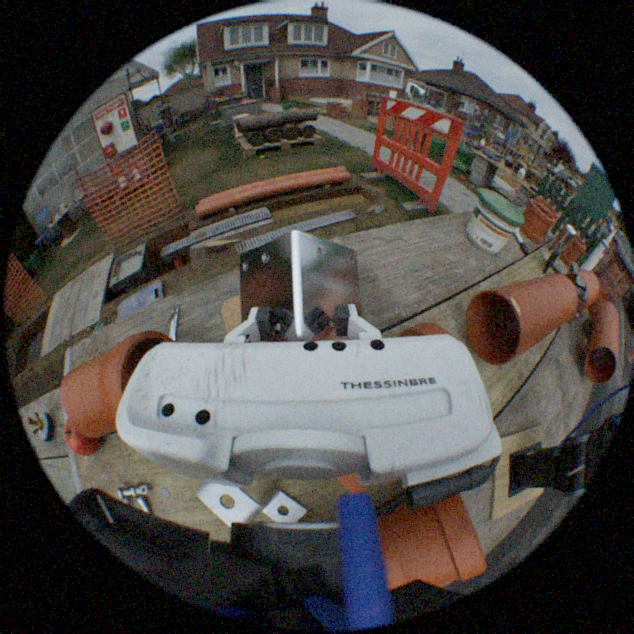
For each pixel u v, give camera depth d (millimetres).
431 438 76
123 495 161
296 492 220
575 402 250
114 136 1513
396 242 455
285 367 108
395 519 146
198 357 112
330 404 95
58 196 1484
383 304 368
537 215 474
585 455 86
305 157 2510
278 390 98
